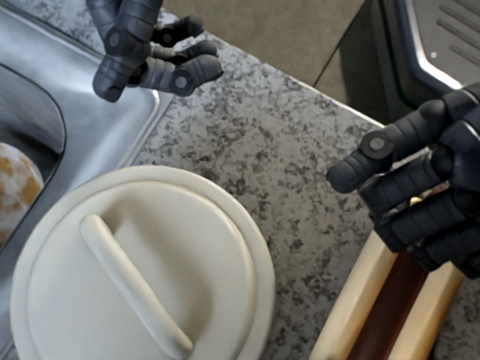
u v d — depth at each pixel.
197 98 0.609
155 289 0.429
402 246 0.452
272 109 0.604
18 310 0.438
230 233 0.437
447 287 0.522
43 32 0.625
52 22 0.632
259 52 1.531
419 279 0.527
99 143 0.601
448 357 0.551
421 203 0.439
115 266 0.397
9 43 0.626
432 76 1.237
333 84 1.506
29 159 0.739
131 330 0.425
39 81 0.616
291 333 0.560
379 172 0.444
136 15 0.426
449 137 0.419
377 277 0.530
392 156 0.437
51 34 0.624
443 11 1.261
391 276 0.531
